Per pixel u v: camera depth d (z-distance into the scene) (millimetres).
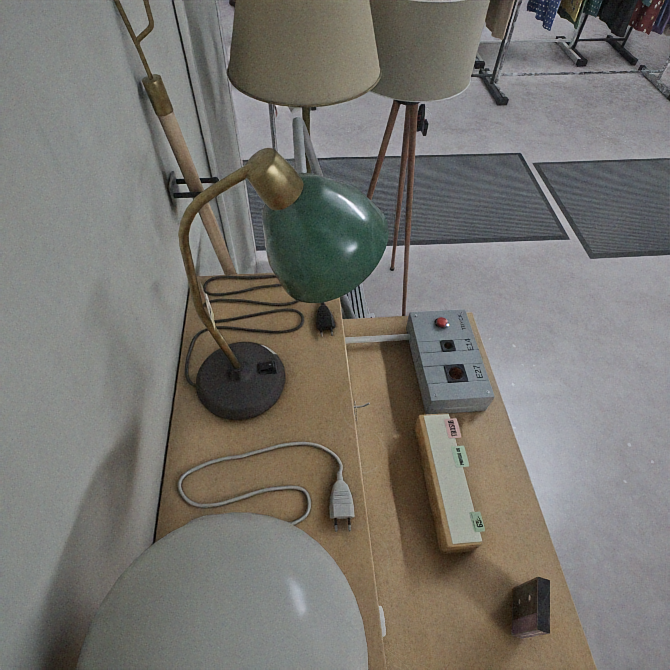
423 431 866
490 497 850
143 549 596
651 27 3228
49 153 420
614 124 3423
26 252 376
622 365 2115
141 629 324
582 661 702
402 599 748
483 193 2880
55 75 439
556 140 3277
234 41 1096
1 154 351
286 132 3289
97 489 477
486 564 782
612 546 1643
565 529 1676
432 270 2470
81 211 477
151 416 656
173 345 788
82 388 457
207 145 1164
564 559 1615
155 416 673
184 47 982
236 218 1727
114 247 558
